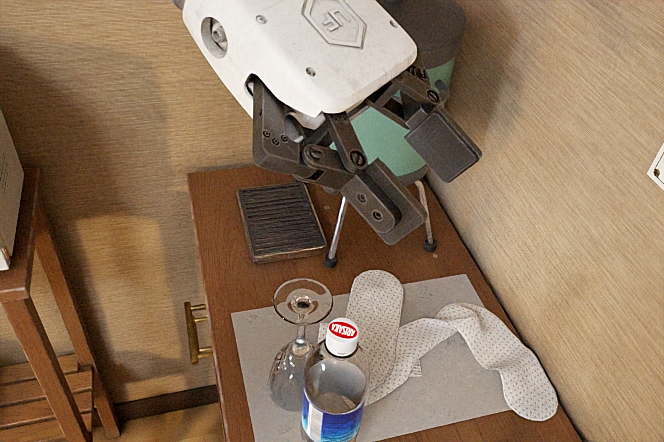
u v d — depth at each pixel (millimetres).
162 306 1363
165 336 1438
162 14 916
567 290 772
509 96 842
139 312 1356
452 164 357
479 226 978
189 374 1570
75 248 1180
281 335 849
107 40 920
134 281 1285
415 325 869
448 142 350
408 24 747
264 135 281
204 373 1585
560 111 737
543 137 778
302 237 971
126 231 1186
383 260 974
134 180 1109
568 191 743
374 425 758
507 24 824
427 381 811
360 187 300
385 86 354
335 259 949
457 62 977
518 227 865
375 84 308
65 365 1332
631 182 638
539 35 758
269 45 284
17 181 932
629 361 677
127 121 1023
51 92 952
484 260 977
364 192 301
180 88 1008
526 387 810
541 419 781
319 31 302
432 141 356
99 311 1319
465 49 946
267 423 749
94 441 1578
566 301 777
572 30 696
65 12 876
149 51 950
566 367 796
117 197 1124
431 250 993
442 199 1102
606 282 697
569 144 729
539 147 789
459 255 995
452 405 787
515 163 850
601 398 734
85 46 917
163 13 915
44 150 1018
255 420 751
